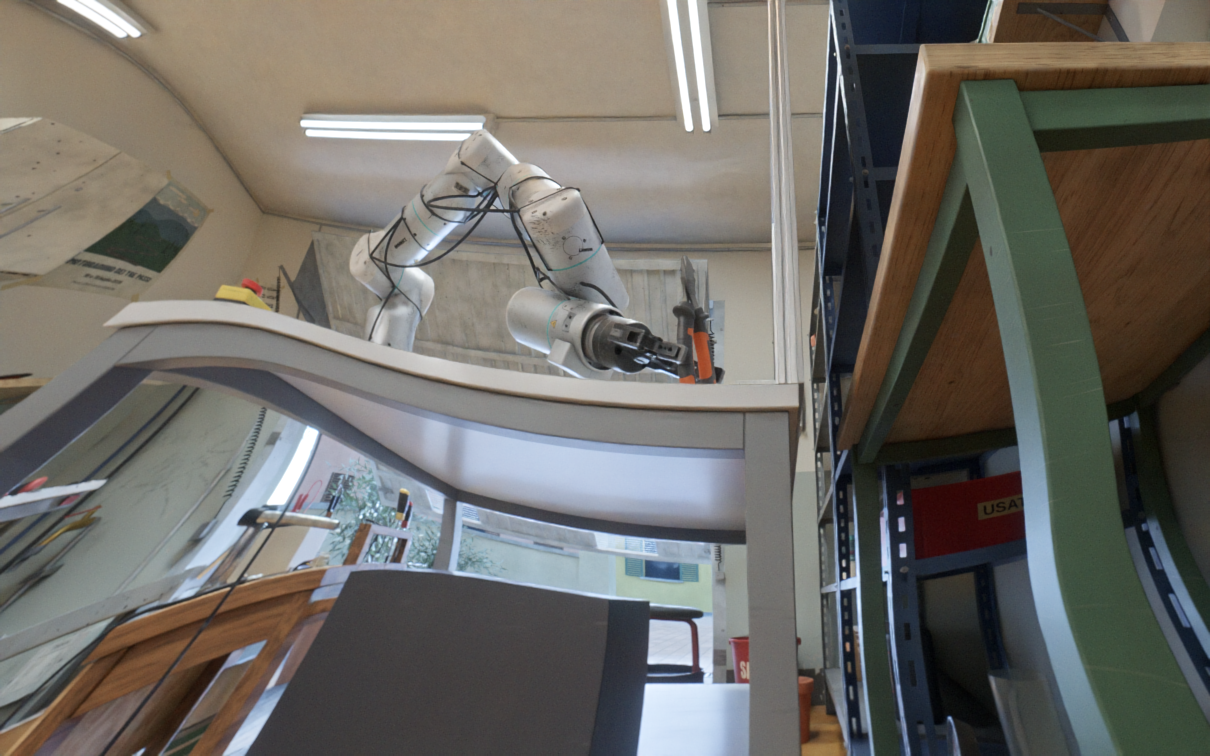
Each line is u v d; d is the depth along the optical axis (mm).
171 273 2718
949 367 651
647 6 2546
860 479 801
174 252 2735
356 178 3291
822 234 2362
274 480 2500
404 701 552
